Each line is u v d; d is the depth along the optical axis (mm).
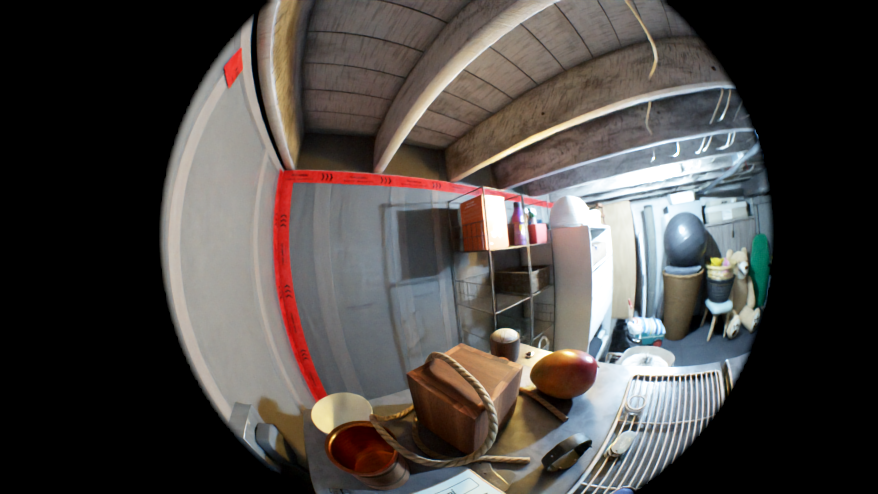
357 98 549
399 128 530
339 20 176
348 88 478
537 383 274
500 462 126
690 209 1134
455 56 281
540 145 1082
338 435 105
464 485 68
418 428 208
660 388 131
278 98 221
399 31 300
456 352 288
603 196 1827
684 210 1214
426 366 244
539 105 596
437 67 328
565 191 1813
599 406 184
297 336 503
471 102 710
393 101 617
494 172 1419
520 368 234
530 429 188
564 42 335
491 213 912
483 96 672
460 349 298
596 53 338
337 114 599
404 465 103
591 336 1028
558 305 1197
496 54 438
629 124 612
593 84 406
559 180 1434
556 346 1177
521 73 526
